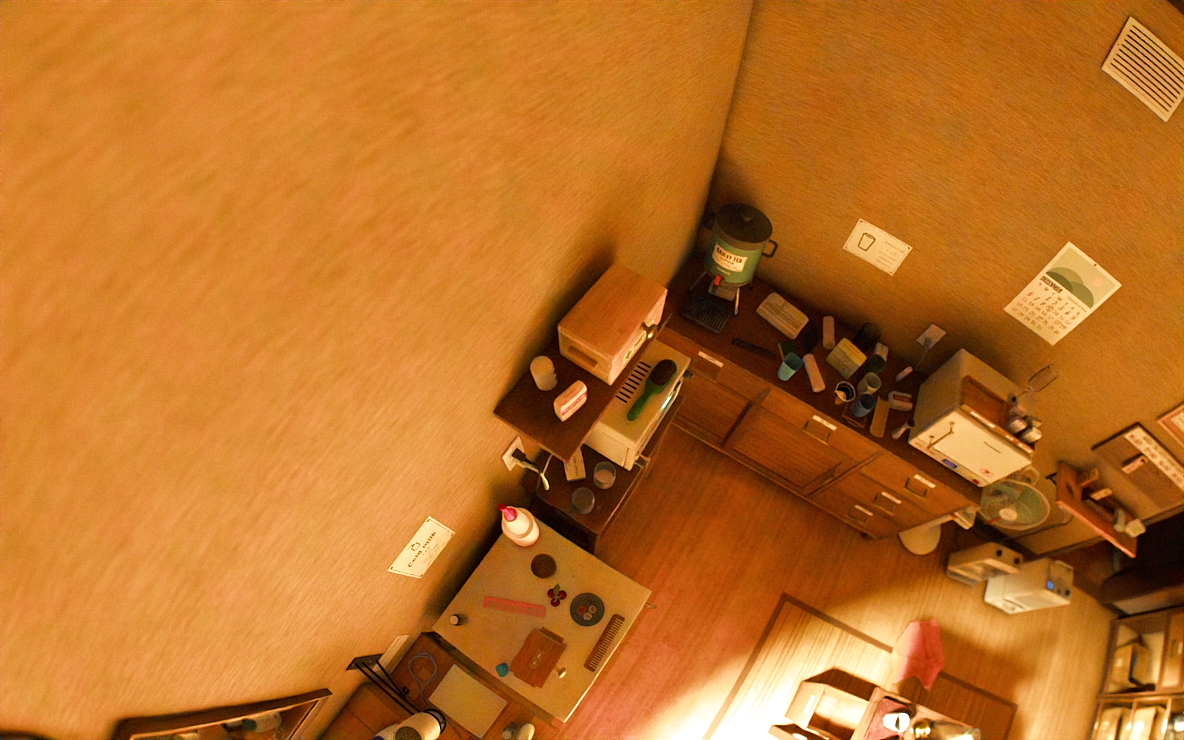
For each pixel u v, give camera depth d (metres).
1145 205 0.643
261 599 0.500
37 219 0.142
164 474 0.307
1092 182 0.737
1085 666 1.491
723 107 1.273
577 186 0.770
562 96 0.588
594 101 0.665
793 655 1.792
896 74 0.938
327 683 0.789
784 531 2.110
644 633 1.869
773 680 1.736
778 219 1.564
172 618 0.351
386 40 0.318
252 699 0.544
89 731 0.226
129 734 0.269
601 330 0.902
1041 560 1.541
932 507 1.532
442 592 1.219
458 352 0.707
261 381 0.386
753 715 1.653
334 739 0.871
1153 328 0.798
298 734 0.713
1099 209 0.763
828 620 1.869
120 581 0.275
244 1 0.196
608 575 1.236
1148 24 0.371
